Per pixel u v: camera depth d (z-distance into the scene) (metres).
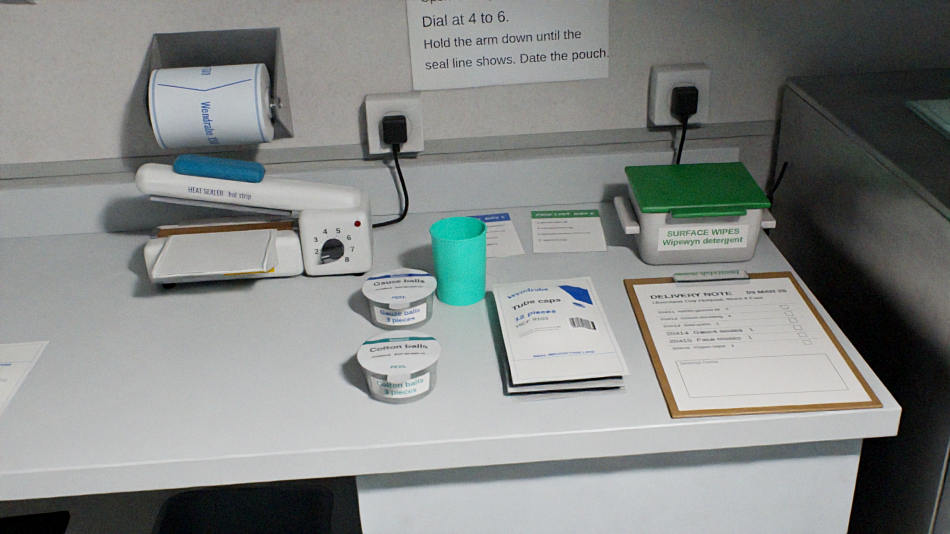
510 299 1.250
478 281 1.293
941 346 1.095
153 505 1.838
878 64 1.548
